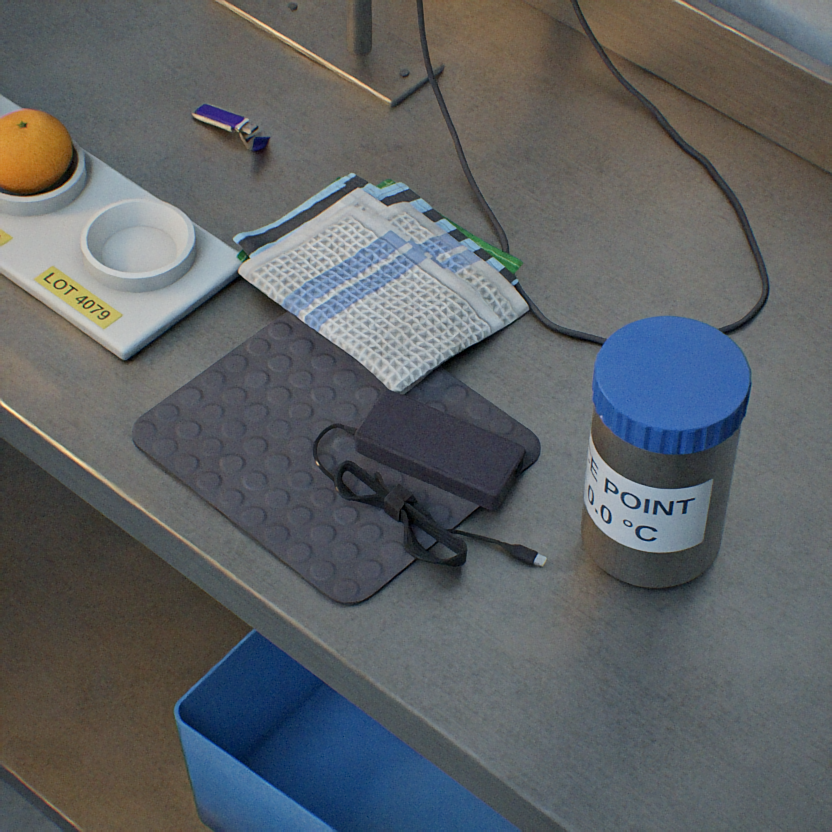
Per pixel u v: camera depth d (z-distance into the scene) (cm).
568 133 174.3
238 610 148.9
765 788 137.4
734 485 152.4
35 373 157.9
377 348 156.9
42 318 161.2
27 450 157.3
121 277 160.2
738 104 174.1
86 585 222.5
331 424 155.0
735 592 146.7
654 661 143.2
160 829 205.2
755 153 173.2
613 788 137.2
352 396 156.6
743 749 139.1
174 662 216.9
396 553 148.0
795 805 136.7
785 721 140.5
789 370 159.1
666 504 140.2
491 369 158.7
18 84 177.0
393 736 211.4
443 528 147.5
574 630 144.6
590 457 142.7
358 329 158.1
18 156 163.7
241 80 177.7
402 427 152.1
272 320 161.4
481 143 173.5
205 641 218.5
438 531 147.7
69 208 166.6
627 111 176.0
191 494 151.2
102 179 168.6
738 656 143.5
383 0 184.1
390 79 177.1
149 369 158.3
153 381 157.6
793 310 162.8
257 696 205.3
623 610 145.7
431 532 148.2
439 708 140.7
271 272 161.7
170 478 152.1
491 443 151.5
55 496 229.5
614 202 169.6
